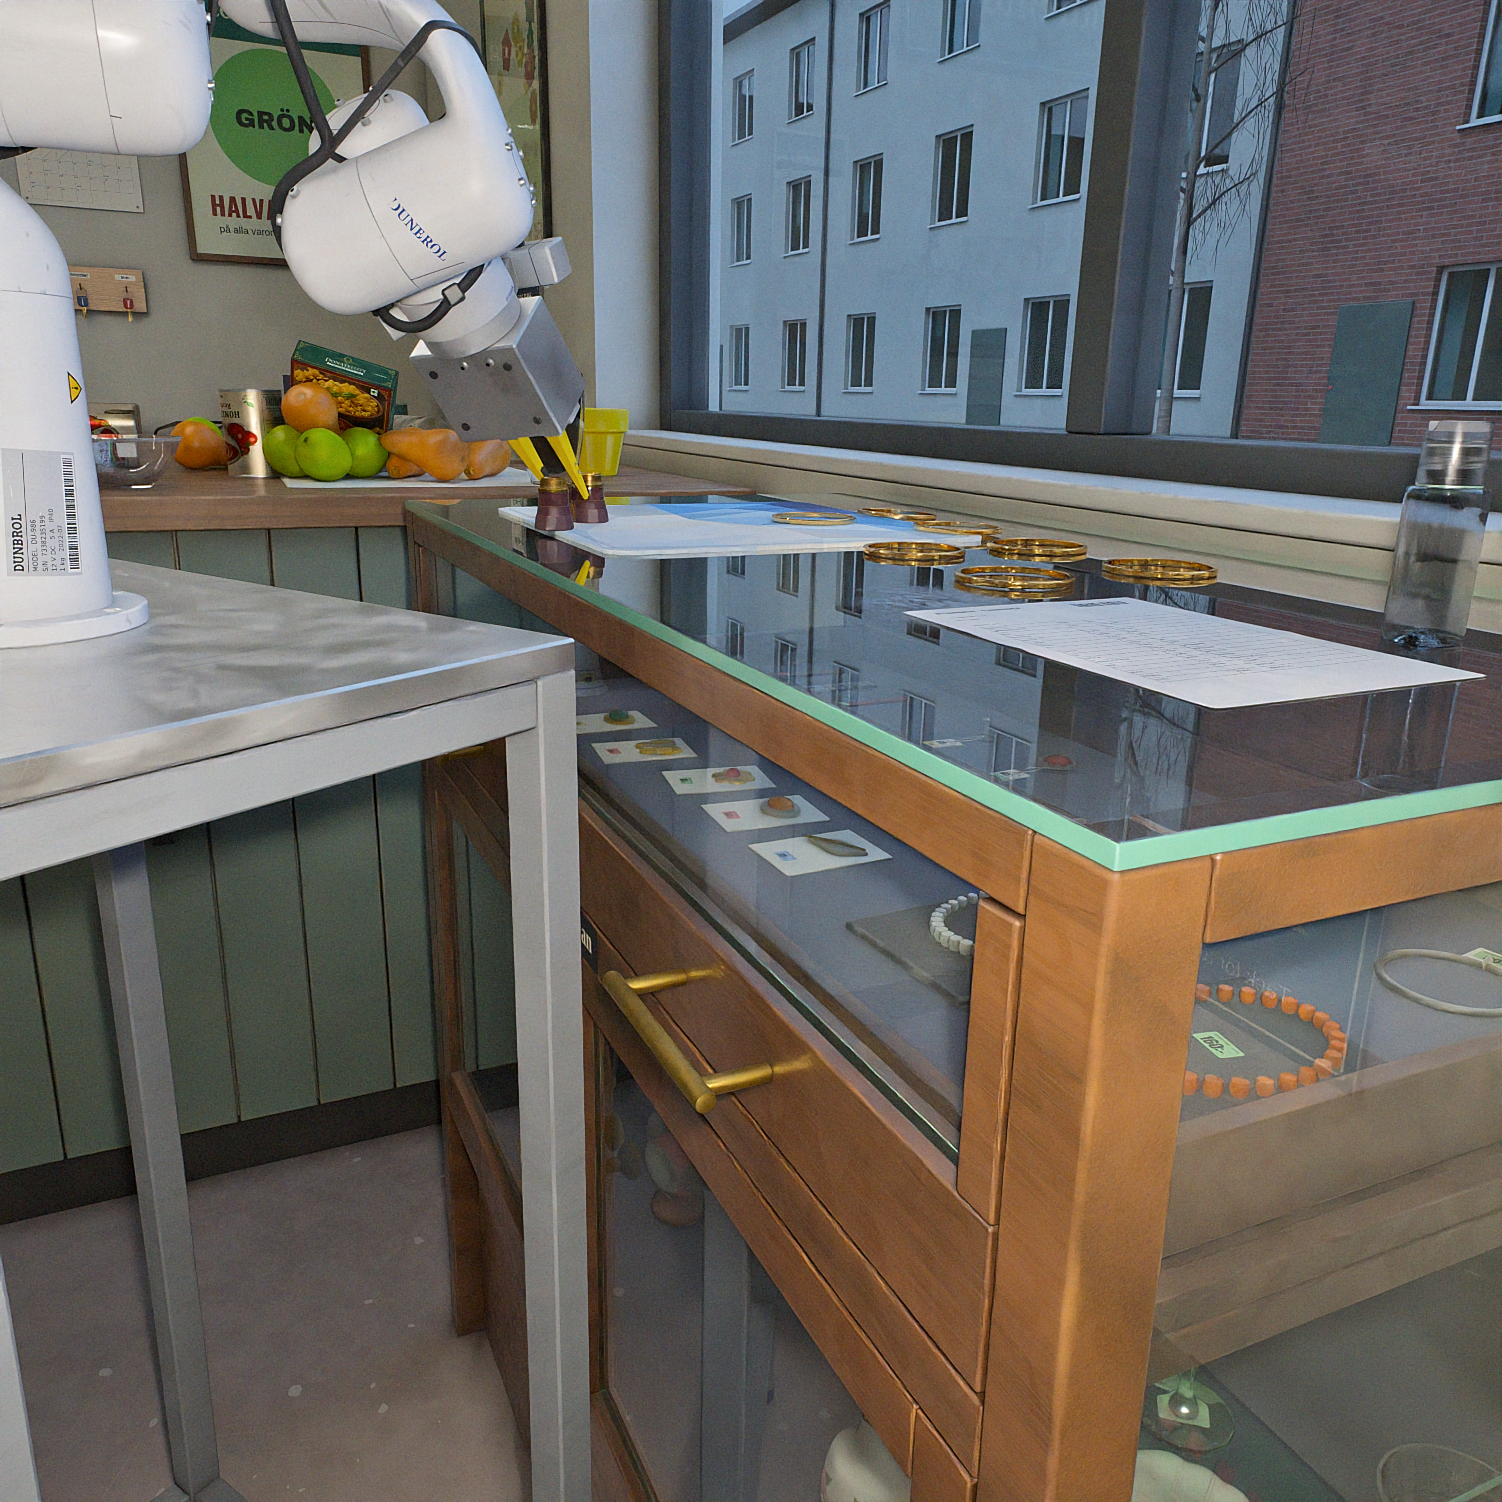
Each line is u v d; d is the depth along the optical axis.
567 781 0.630
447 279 0.779
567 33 2.222
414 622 0.647
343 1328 1.421
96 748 0.427
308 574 1.490
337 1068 1.674
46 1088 1.520
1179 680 0.485
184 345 3.205
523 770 0.621
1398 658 0.535
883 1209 0.442
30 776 0.410
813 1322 0.508
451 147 0.665
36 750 0.413
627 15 2.140
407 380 3.457
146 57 0.539
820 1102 0.480
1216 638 0.571
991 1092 0.371
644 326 2.294
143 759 0.441
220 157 3.125
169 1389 1.036
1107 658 0.524
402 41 0.698
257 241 3.206
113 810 0.437
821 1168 0.485
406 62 0.665
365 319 3.370
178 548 1.424
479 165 0.667
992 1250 0.383
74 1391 1.331
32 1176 1.585
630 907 0.672
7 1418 0.445
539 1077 0.668
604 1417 0.854
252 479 1.627
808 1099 0.490
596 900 0.730
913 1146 0.421
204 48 0.565
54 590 0.584
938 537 0.935
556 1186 0.683
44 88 0.534
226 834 1.530
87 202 3.036
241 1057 1.613
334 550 1.496
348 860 1.604
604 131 2.173
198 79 0.560
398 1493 1.214
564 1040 0.666
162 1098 0.963
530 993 0.657
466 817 1.062
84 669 0.528
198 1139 1.664
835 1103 0.468
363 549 1.510
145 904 0.922
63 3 0.521
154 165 3.078
